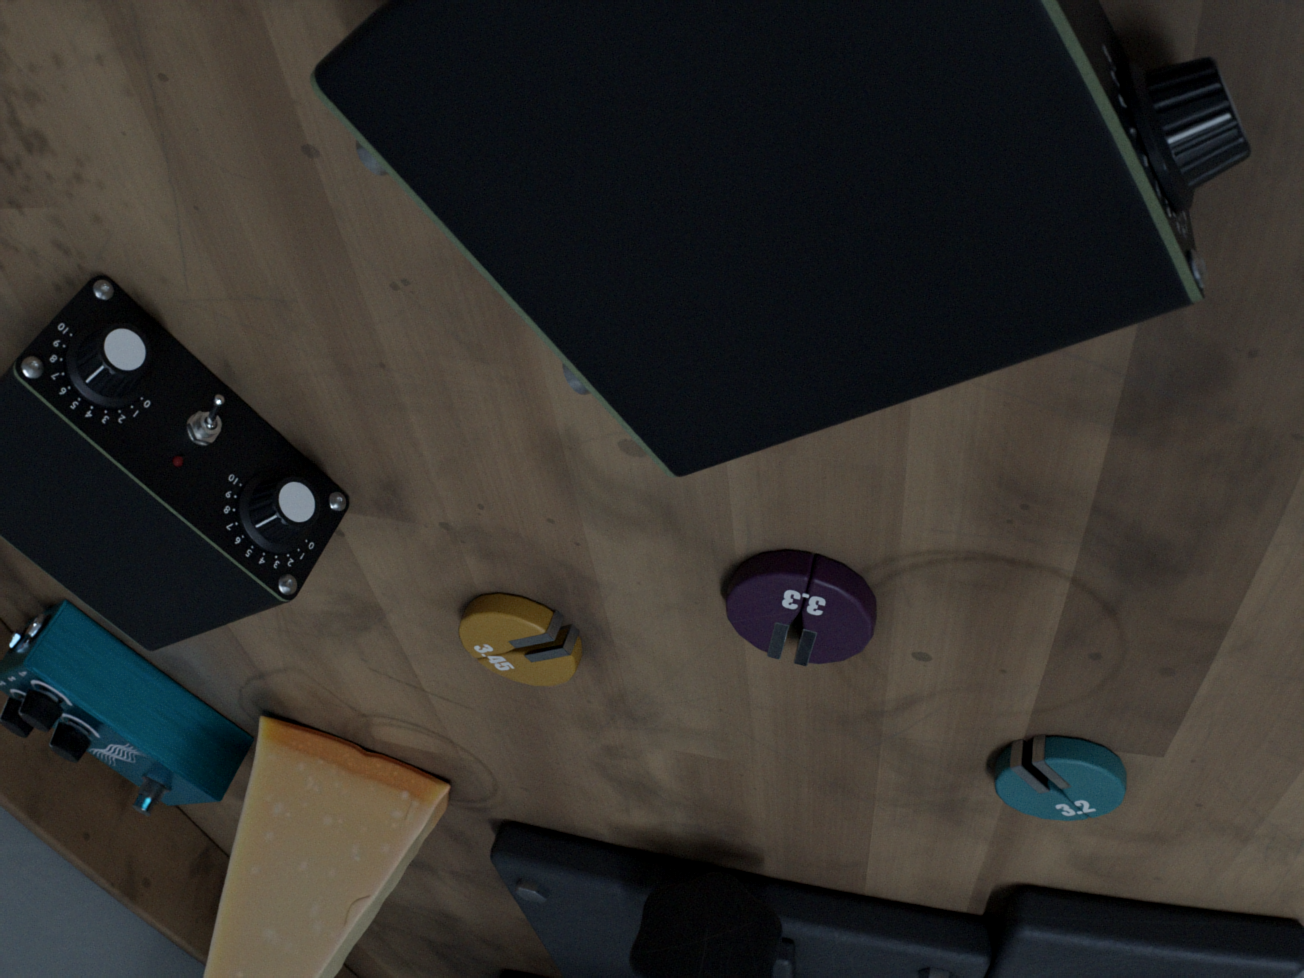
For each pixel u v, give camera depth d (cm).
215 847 66.6
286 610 37.1
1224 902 34.3
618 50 13.4
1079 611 25.0
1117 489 21.8
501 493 28.1
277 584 27.7
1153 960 34.4
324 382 26.8
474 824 47.9
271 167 21.9
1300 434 19.2
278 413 28.4
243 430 28.1
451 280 22.9
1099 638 25.6
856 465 23.6
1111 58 13.4
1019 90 12.2
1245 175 15.9
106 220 24.6
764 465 24.4
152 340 26.6
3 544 41.3
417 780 44.0
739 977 36.4
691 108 13.7
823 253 14.8
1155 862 33.4
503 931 60.9
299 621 37.5
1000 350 15.2
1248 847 31.1
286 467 28.9
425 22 13.8
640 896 42.8
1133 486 21.6
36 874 53.5
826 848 39.1
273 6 18.8
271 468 28.5
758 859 41.6
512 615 31.1
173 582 29.0
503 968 68.4
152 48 20.2
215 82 20.5
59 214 24.9
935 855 37.1
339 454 29.0
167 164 22.6
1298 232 16.3
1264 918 34.2
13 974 51.6
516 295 17.1
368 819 42.6
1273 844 30.6
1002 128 12.6
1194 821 30.8
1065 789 29.6
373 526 31.2
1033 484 22.4
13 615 47.2
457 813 47.5
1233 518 21.4
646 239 15.6
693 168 14.4
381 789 43.5
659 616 30.4
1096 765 28.4
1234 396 19.1
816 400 17.0
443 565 31.7
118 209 24.1
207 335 26.8
